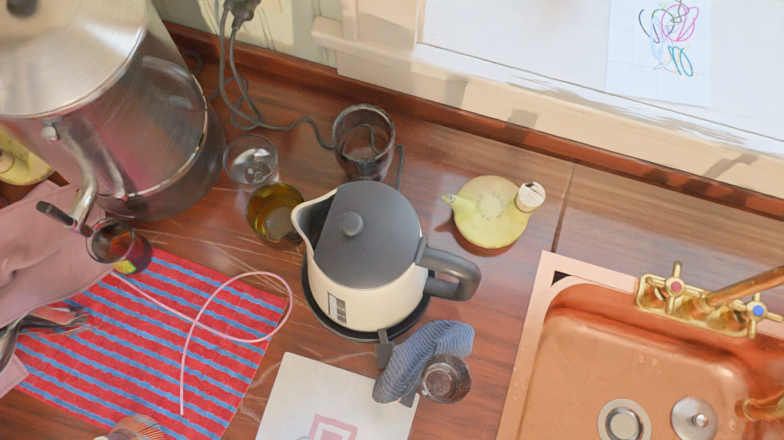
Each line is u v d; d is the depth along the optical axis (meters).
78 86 0.573
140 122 0.667
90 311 0.862
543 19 0.814
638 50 0.801
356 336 0.839
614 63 0.795
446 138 0.945
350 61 0.872
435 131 0.948
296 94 0.965
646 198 0.920
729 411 0.991
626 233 0.904
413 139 0.944
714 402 0.996
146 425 0.820
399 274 0.664
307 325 0.864
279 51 0.940
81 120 0.607
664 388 1.003
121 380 0.836
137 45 0.596
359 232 0.670
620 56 0.798
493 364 0.850
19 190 0.917
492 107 0.872
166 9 0.925
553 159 0.936
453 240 0.900
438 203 0.916
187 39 0.953
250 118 0.929
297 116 0.954
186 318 0.856
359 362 0.850
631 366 1.012
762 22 0.815
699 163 0.846
